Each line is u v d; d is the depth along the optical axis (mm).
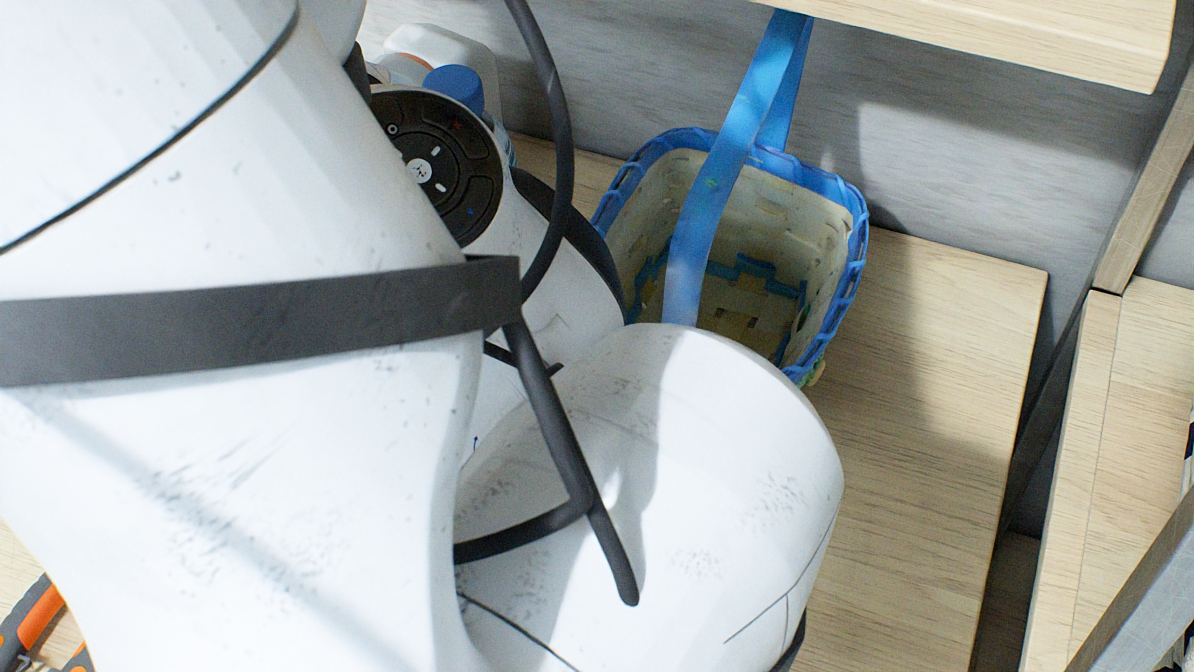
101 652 268
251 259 230
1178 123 749
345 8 427
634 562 327
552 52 911
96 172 211
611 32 879
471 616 313
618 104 929
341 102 254
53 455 232
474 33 923
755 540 346
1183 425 804
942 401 835
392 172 266
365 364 248
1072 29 562
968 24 573
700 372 367
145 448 232
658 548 331
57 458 232
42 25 203
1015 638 1106
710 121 912
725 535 340
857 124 869
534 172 955
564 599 318
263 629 252
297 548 248
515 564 323
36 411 226
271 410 238
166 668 258
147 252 219
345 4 427
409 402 256
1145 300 867
